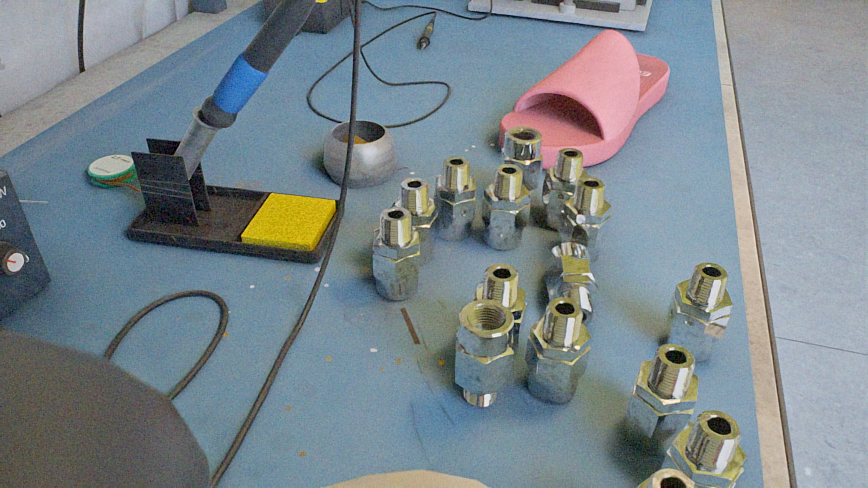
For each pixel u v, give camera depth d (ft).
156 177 1.700
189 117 2.307
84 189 1.930
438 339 1.468
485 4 3.199
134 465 0.268
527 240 1.766
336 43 2.892
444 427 1.280
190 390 1.342
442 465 1.212
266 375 1.377
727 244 1.766
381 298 1.573
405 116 2.338
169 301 1.552
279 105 2.393
